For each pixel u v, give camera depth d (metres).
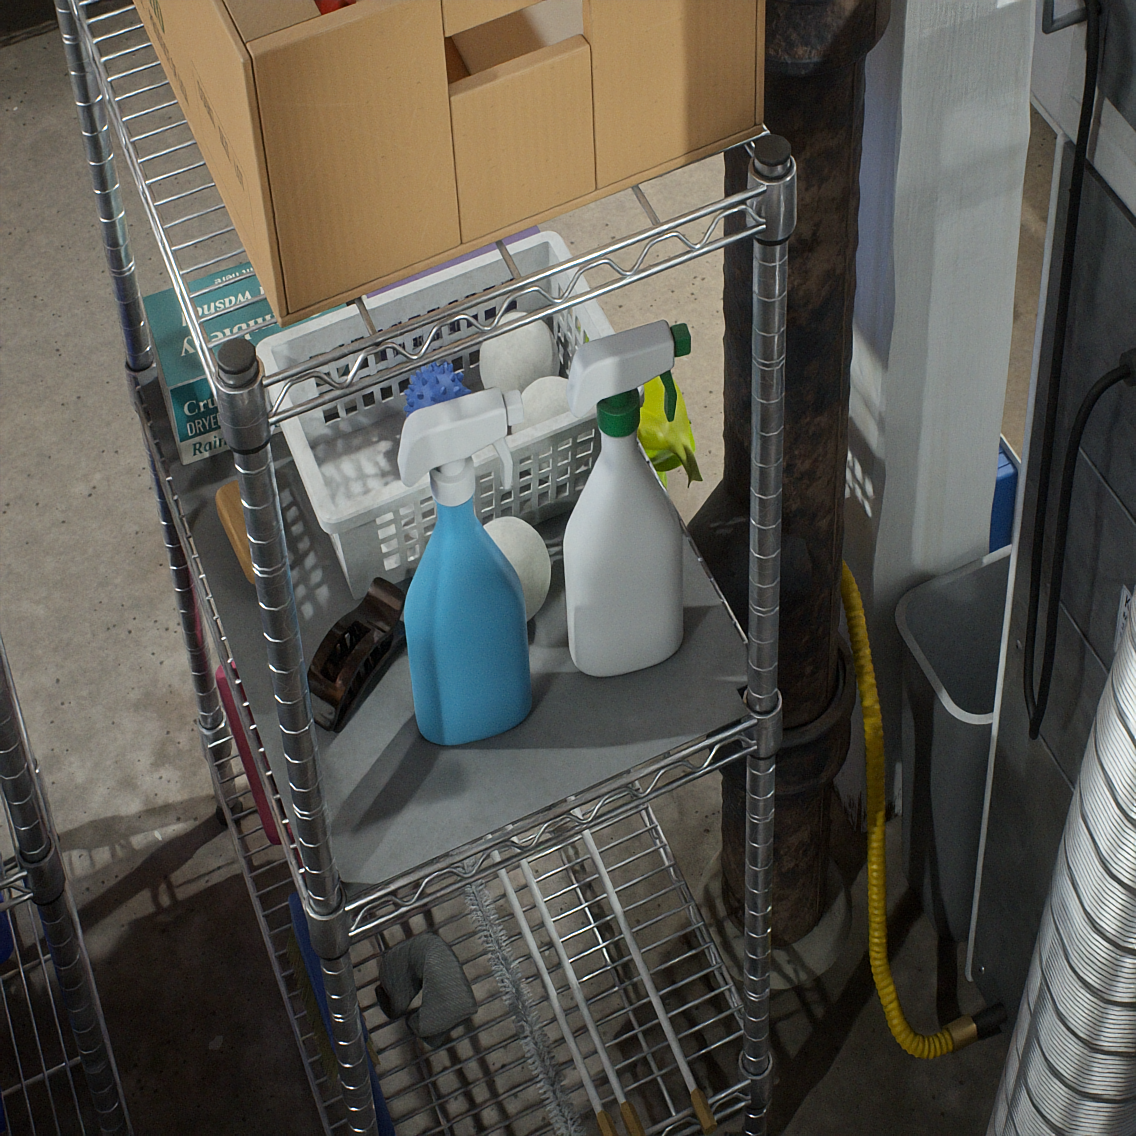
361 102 1.303
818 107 1.645
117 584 2.632
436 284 1.914
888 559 2.115
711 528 1.901
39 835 1.760
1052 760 1.869
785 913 2.210
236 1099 2.187
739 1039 2.198
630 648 1.742
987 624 2.186
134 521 2.697
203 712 2.296
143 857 2.379
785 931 2.226
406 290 1.909
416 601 1.649
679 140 1.430
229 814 2.242
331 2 1.524
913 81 1.795
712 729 1.722
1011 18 1.804
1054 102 2.896
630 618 1.723
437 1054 2.206
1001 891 2.052
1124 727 1.370
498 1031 2.219
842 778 2.344
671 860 2.177
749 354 1.800
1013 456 2.236
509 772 1.707
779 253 1.469
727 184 1.740
